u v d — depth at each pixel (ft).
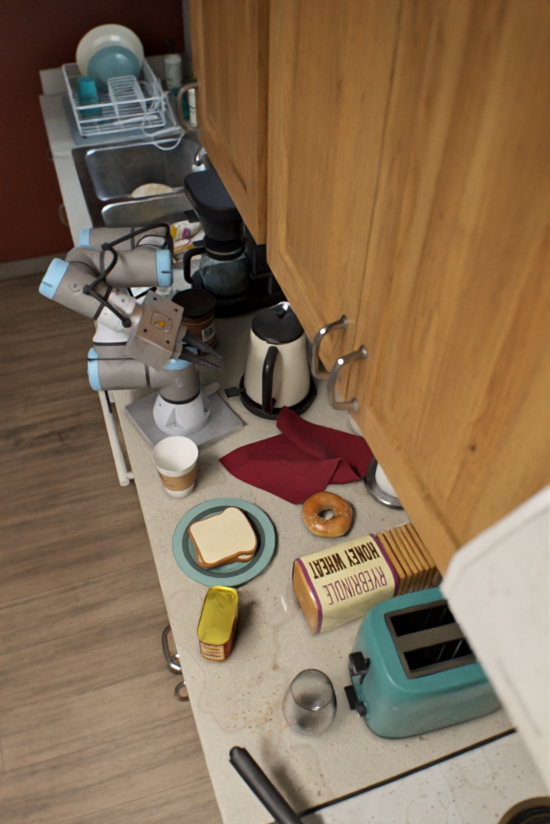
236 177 4.085
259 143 3.523
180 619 4.013
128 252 3.739
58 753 6.223
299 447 4.919
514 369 1.831
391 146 2.161
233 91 3.719
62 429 8.877
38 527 7.870
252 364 4.883
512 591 1.486
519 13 1.457
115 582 7.432
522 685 1.430
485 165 1.724
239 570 4.186
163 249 3.796
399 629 3.548
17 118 9.306
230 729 3.606
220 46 3.757
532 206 1.589
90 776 6.100
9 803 5.885
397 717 3.329
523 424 1.819
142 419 4.980
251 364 4.896
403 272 2.336
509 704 1.506
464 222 1.874
